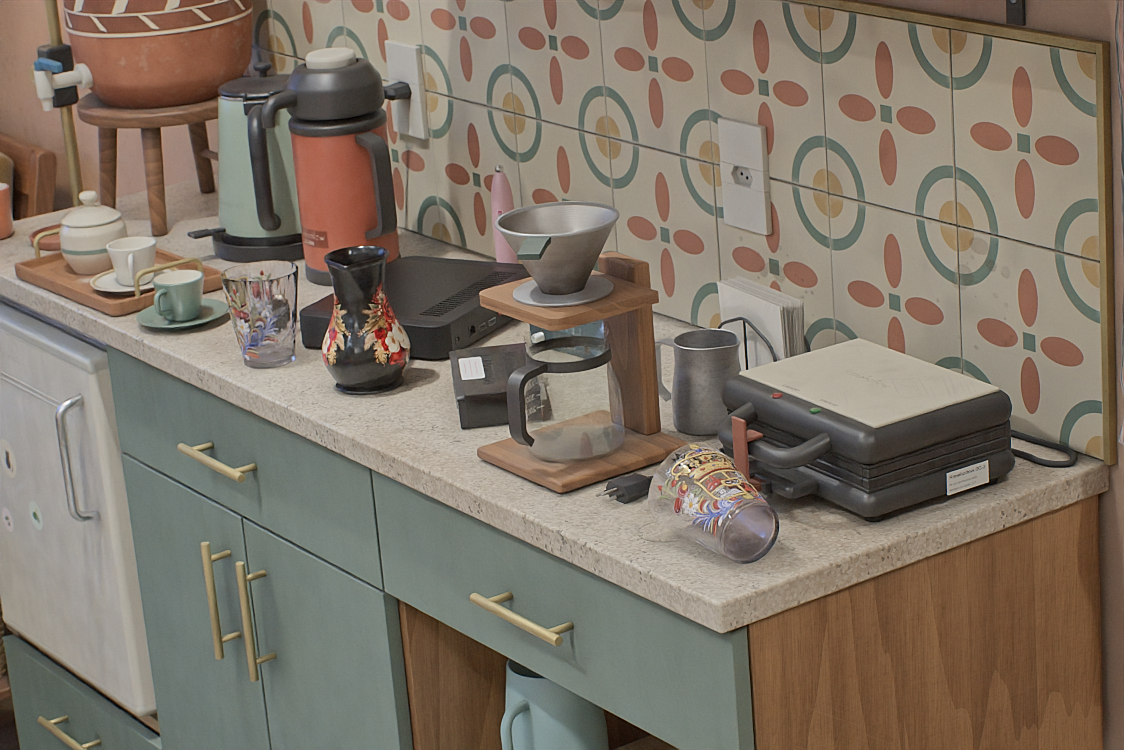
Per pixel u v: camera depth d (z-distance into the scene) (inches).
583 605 103.49
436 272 130.40
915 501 100.70
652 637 100.03
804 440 102.51
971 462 102.00
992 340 107.96
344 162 133.26
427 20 137.21
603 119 126.50
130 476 136.43
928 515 100.90
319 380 121.63
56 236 148.14
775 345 112.30
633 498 104.47
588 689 104.72
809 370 105.73
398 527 114.25
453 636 119.04
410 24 138.64
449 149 138.47
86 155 176.78
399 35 139.81
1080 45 99.92
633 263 107.68
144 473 134.89
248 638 126.29
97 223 139.25
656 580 97.67
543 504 105.07
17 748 169.19
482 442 112.25
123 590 140.12
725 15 117.00
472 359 117.93
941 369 104.61
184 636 135.78
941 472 101.30
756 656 96.52
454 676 119.54
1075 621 105.70
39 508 146.63
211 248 144.04
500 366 116.73
